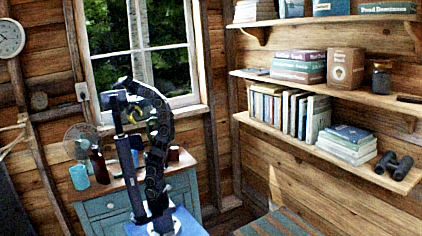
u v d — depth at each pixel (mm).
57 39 1409
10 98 1344
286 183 1679
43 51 1385
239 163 2207
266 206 1963
